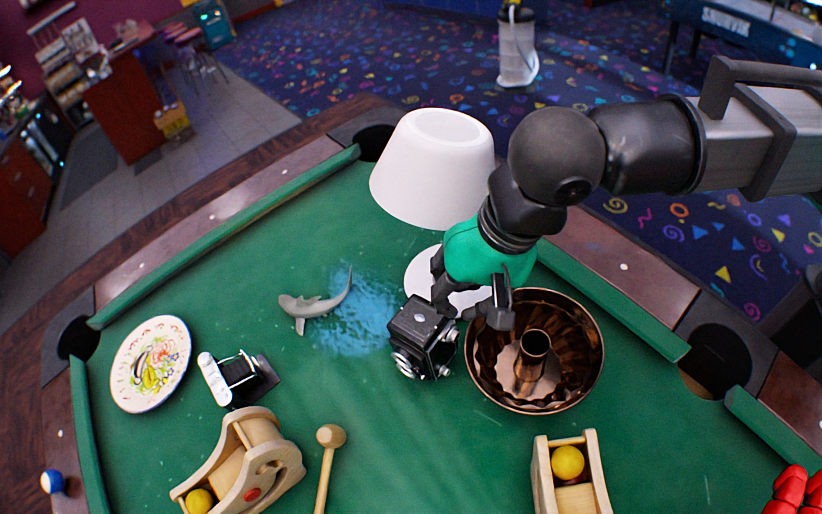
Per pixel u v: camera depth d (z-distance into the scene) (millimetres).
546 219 278
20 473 1257
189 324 798
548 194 248
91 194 3002
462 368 650
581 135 226
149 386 694
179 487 465
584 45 3285
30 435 1411
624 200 1871
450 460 553
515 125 2441
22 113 3113
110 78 2583
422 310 572
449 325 573
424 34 3946
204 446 609
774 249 1511
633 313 615
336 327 741
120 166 3230
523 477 518
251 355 665
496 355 652
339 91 3206
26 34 3439
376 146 1190
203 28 5138
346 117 2847
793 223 1585
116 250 2302
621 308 625
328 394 652
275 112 3164
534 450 475
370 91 3095
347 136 1110
